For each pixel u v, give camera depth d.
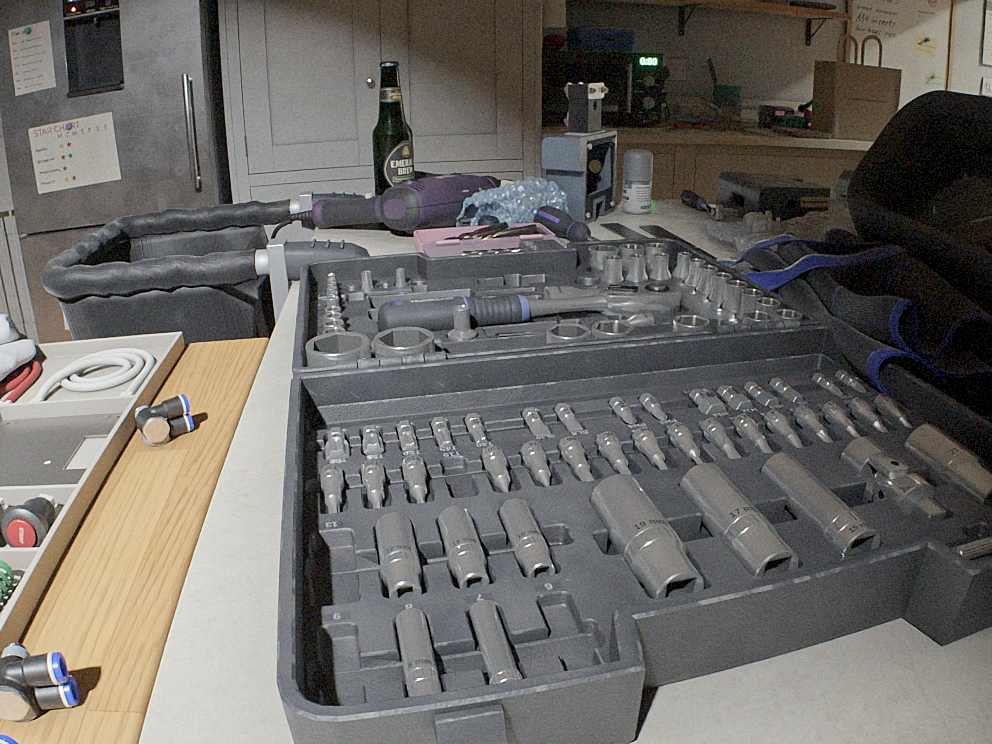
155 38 1.904
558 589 0.297
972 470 0.350
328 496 0.360
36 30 1.819
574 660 0.269
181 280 0.779
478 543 0.320
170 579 0.341
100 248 0.928
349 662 0.268
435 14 2.106
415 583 0.295
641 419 0.435
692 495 0.356
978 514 0.327
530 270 0.721
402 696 0.244
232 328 0.835
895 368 0.447
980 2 2.846
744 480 0.369
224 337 0.835
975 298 0.575
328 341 0.498
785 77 2.905
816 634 0.281
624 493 0.341
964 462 0.354
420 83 2.186
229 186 2.328
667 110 2.848
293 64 2.104
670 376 0.502
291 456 0.357
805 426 0.425
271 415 0.497
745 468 0.380
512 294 0.603
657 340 0.494
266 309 1.122
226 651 0.292
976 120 0.629
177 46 1.926
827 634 0.283
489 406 0.480
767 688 0.269
